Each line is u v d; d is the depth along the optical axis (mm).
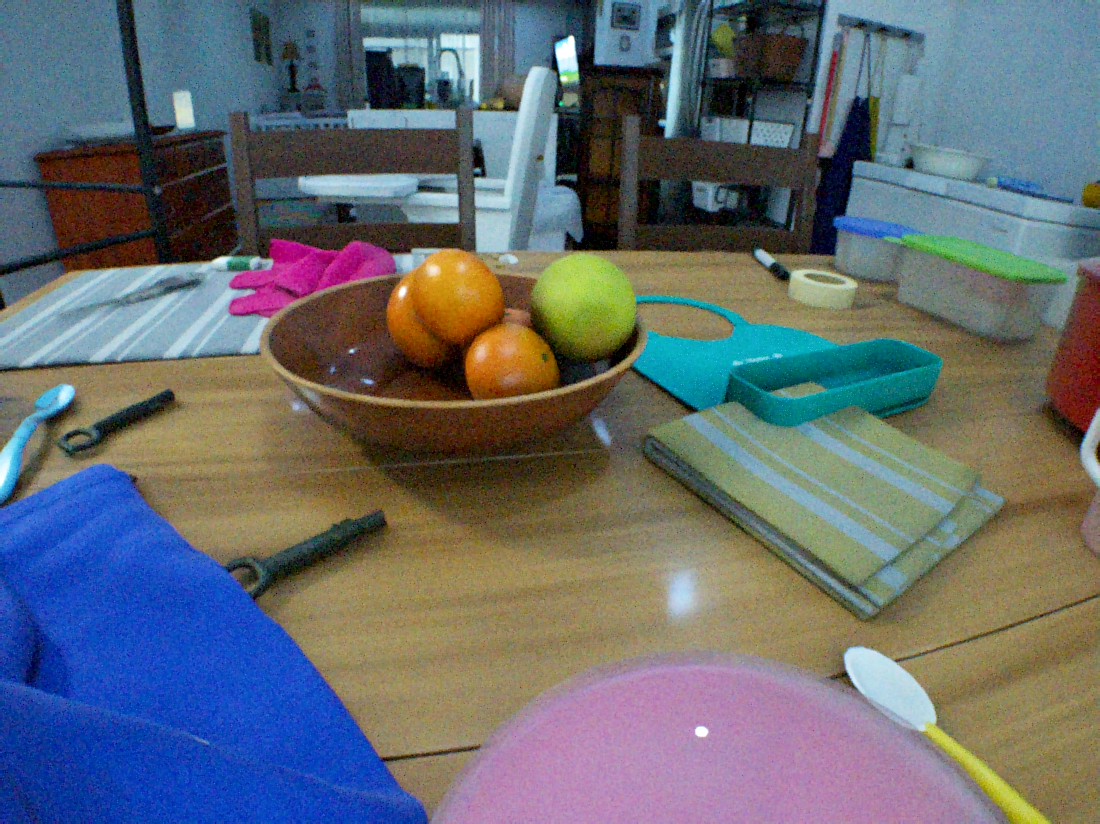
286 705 181
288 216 5060
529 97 1176
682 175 1037
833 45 2155
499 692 196
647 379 431
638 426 368
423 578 244
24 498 259
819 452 321
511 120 2654
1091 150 1728
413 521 277
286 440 335
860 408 364
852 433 339
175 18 4055
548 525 279
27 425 307
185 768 109
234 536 259
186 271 647
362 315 411
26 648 164
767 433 334
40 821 77
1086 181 1768
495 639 217
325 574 242
